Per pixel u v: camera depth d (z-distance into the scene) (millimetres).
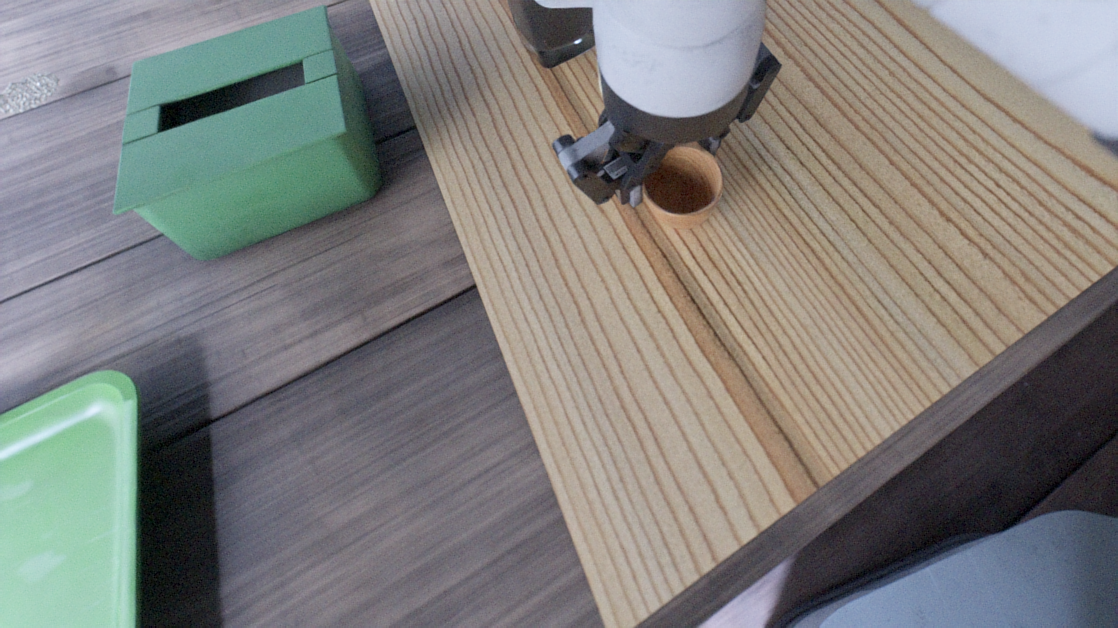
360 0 572
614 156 380
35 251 414
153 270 402
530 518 306
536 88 492
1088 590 608
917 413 330
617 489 312
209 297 388
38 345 373
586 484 314
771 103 473
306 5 570
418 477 320
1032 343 352
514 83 496
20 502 316
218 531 308
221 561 300
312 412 342
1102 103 120
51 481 322
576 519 305
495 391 346
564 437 329
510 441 329
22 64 533
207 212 372
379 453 328
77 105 499
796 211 411
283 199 392
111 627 282
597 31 266
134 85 404
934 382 339
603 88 303
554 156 448
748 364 349
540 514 307
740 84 278
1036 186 417
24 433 332
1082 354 1026
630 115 291
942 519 887
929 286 375
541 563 295
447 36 535
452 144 458
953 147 440
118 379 338
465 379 350
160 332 375
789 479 312
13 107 471
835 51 506
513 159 448
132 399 331
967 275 378
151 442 335
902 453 319
